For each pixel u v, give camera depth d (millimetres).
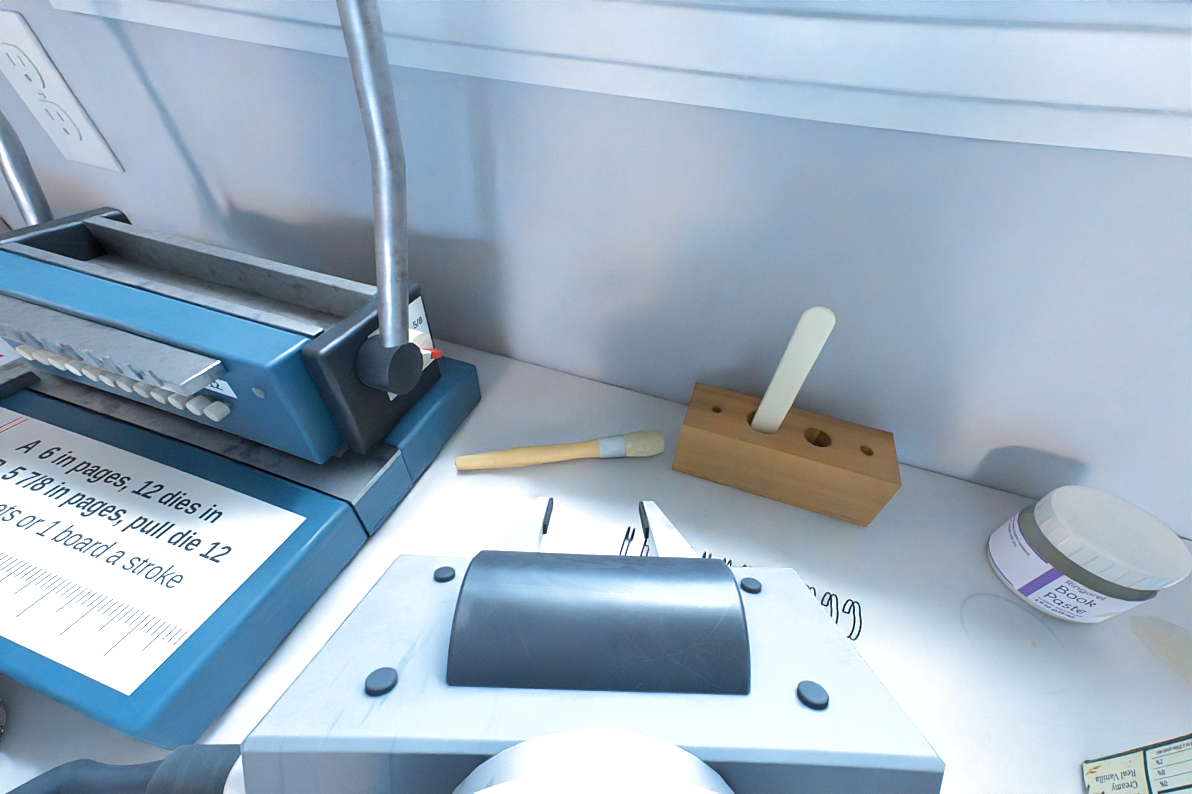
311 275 290
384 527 303
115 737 219
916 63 209
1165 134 208
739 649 95
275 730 83
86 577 226
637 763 73
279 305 307
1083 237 243
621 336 384
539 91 284
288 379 237
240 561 234
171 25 335
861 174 256
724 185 283
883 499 300
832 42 213
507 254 370
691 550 190
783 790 83
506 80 286
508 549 183
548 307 390
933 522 328
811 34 214
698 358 373
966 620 278
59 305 252
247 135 380
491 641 95
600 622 97
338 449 286
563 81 271
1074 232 243
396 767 81
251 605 220
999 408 315
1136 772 202
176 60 358
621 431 379
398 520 307
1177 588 303
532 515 220
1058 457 324
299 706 87
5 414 298
